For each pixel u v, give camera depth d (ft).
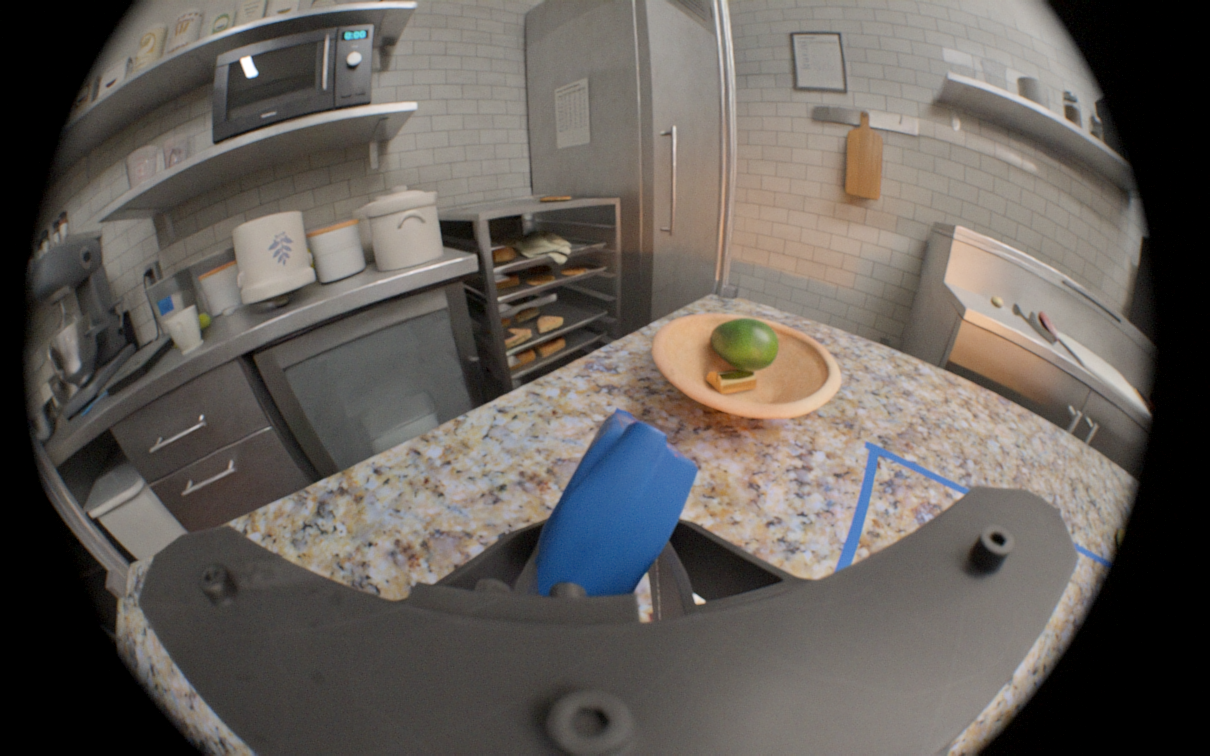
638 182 3.374
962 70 1.079
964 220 2.050
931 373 1.235
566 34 3.107
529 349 3.697
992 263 1.312
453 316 2.513
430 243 2.189
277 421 1.638
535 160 4.549
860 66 2.270
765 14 2.776
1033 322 0.848
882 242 3.166
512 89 3.994
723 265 2.268
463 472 0.975
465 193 4.217
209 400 1.105
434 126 3.502
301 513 0.710
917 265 2.838
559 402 1.316
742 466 0.948
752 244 4.799
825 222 3.744
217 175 1.477
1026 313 1.055
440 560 0.679
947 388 1.086
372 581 0.578
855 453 0.896
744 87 3.722
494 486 0.929
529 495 0.901
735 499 0.836
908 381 1.212
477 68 3.488
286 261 1.449
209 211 1.756
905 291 3.090
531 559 0.174
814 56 2.670
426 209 2.082
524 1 3.313
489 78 3.680
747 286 5.139
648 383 1.413
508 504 0.868
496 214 2.474
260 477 1.450
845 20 1.992
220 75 0.764
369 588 0.556
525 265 3.013
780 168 3.940
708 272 4.717
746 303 2.251
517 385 3.287
